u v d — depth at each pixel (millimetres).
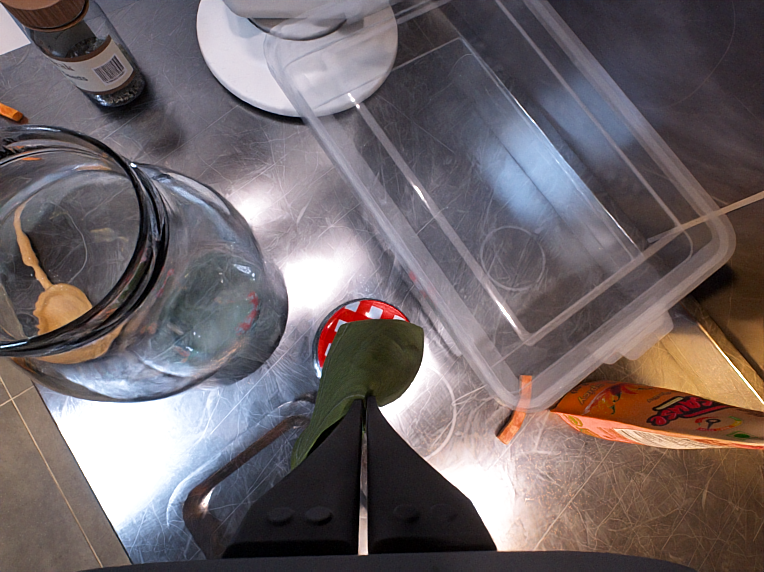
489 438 380
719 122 280
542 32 357
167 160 407
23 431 1079
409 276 409
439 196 435
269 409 363
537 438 386
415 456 89
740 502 395
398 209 425
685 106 292
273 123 432
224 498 340
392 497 67
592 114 361
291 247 401
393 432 110
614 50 312
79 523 1047
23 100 403
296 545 55
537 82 392
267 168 418
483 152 455
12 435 1074
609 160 373
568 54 347
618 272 420
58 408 342
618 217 387
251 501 342
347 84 428
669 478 392
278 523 59
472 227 431
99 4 788
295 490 70
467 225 431
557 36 347
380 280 404
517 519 366
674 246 367
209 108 427
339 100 427
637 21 287
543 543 364
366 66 435
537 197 450
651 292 397
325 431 196
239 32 407
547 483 377
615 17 298
